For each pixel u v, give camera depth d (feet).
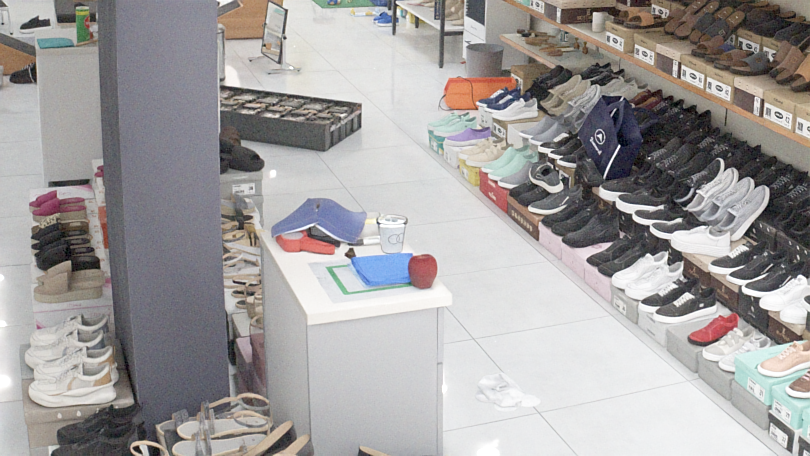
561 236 17.356
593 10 21.758
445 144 21.317
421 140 22.500
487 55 25.944
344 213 10.888
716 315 15.053
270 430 10.166
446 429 12.401
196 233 10.660
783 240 16.013
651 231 16.677
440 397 10.043
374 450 9.594
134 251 10.384
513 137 21.328
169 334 10.685
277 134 21.456
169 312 10.650
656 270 15.522
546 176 18.082
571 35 26.078
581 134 19.458
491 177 19.313
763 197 16.587
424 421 10.000
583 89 22.021
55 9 25.019
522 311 15.494
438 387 10.015
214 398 11.022
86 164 17.965
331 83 26.054
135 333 10.511
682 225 16.455
